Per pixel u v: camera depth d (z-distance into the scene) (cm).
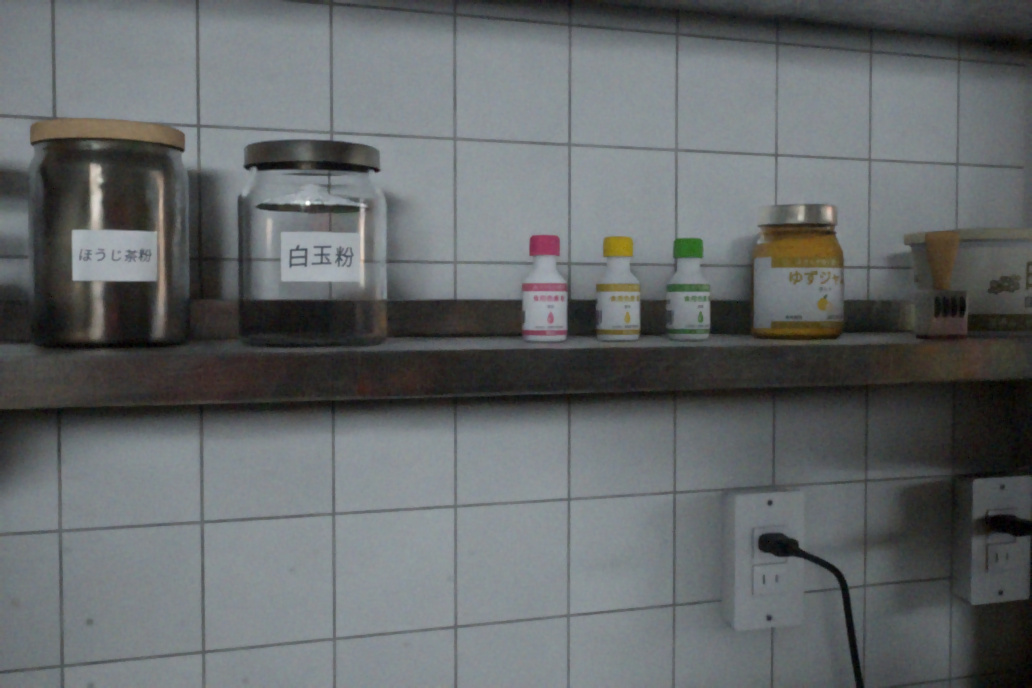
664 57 94.4
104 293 65.2
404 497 88.2
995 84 106.0
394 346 68.3
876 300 101.0
